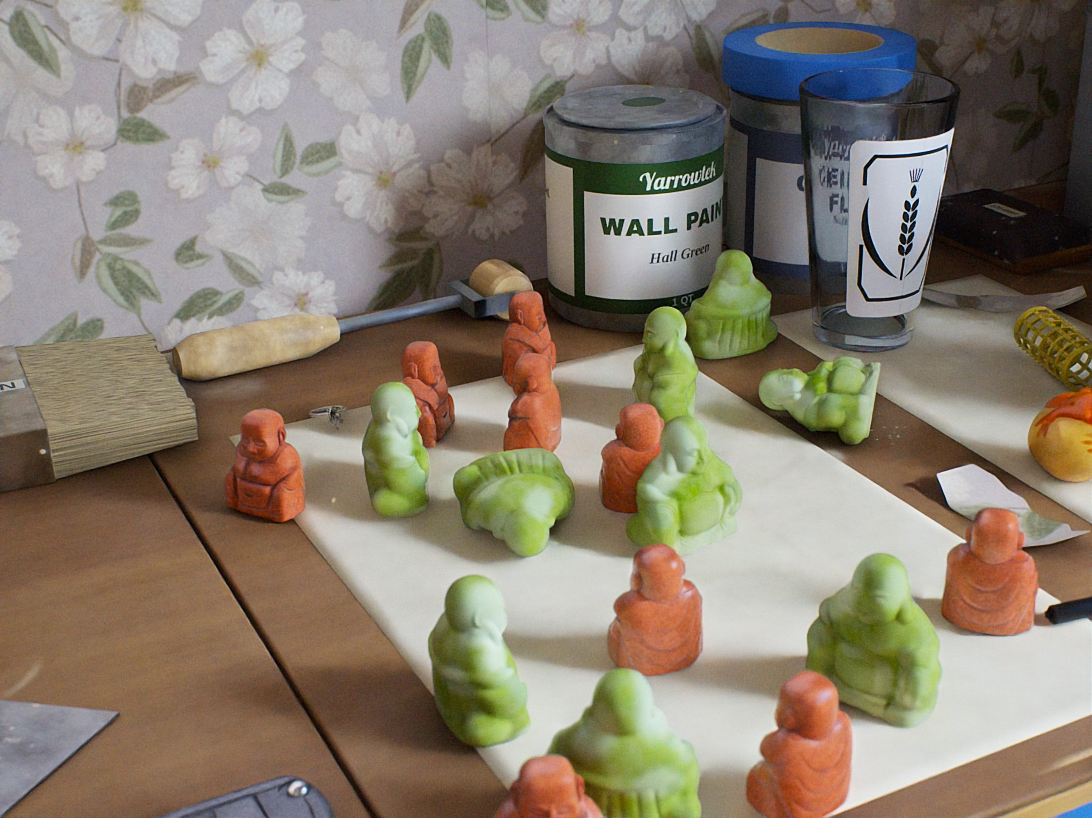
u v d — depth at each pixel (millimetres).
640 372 841
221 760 585
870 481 775
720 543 723
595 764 524
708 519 711
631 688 519
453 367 914
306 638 658
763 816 547
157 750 591
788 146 969
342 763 585
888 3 1135
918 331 949
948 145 877
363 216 1012
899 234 883
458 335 958
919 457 798
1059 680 620
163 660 646
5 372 841
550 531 736
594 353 929
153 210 949
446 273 1054
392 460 735
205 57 929
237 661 644
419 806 559
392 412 739
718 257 909
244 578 703
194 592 693
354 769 578
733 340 912
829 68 938
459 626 579
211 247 974
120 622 672
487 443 822
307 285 1012
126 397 821
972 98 1203
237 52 937
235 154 959
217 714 611
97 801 565
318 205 995
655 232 930
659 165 913
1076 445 748
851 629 598
